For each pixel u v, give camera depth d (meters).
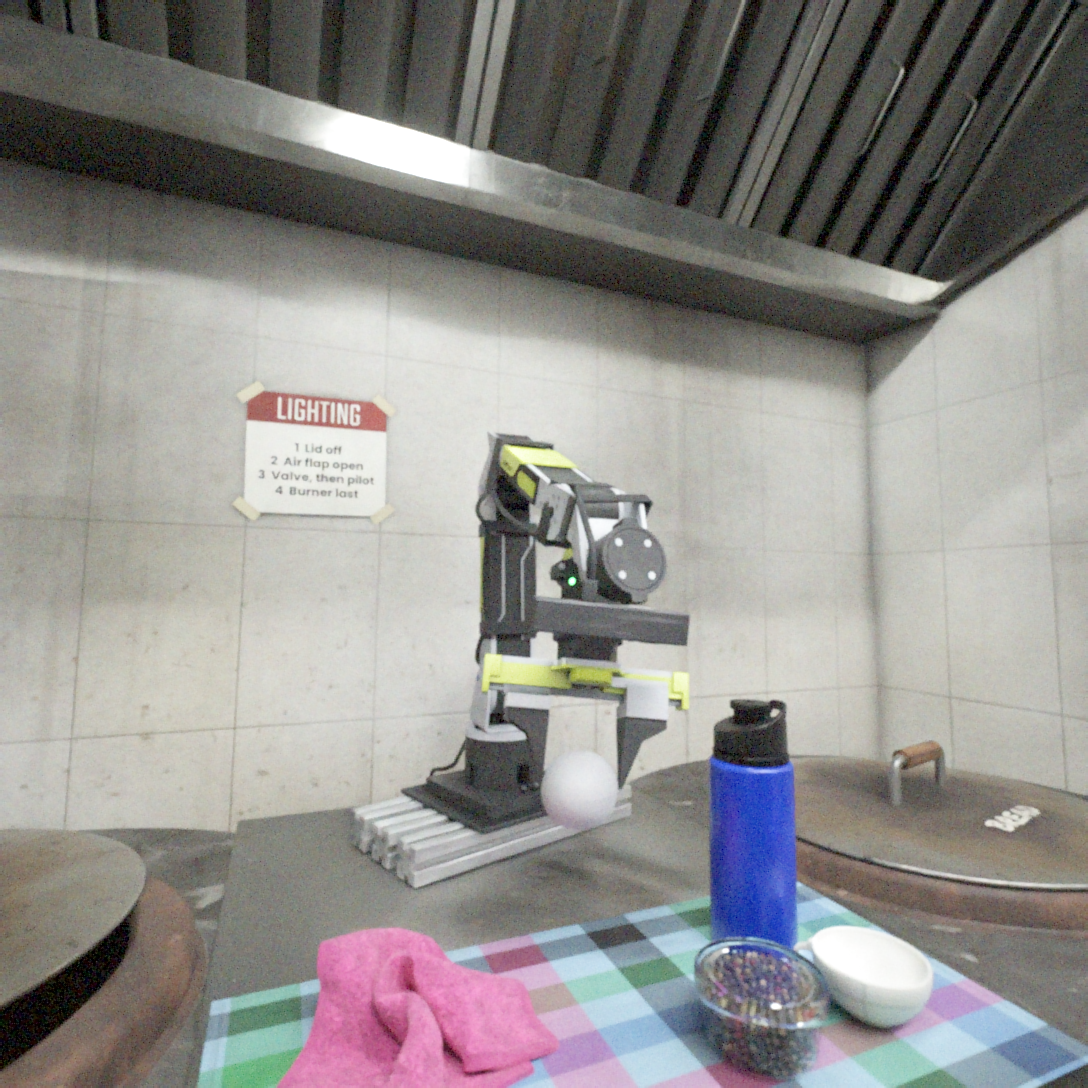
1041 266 1.160
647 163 1.058
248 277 0.991
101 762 0.868
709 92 0.950
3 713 0.832
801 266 1.176
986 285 1.251
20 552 0.852
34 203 0.890
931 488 1.339
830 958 0.492
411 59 0.862
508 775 0.779
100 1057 0.381
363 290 1.059
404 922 0.585
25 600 0.850
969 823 0.722
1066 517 1.105
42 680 0.850
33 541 0.859
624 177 1.026
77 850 0.638
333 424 1.018
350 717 0.997
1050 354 1.140
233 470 0.961
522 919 0.593
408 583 1.049
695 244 1.084
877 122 1.046
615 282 1.212
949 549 1.297
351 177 0.911
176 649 0.913
